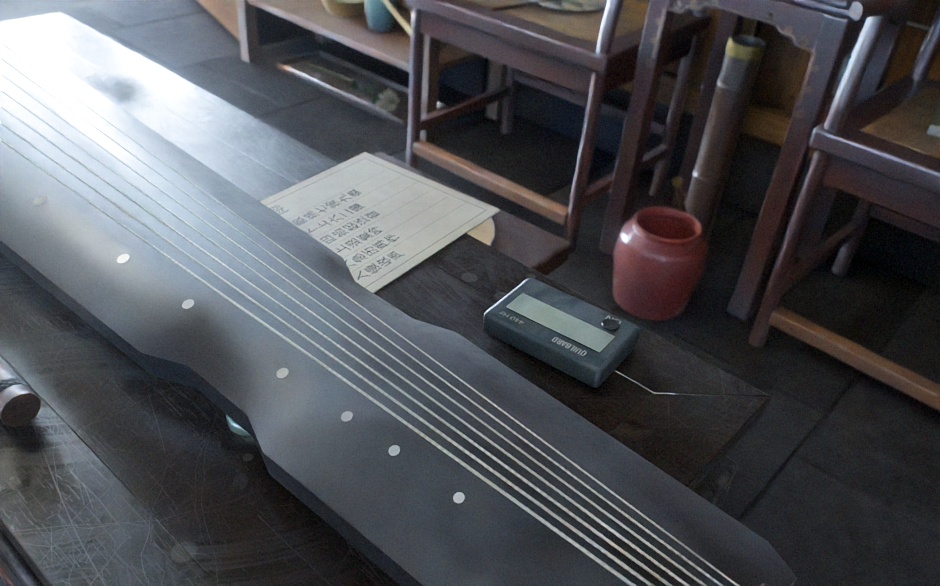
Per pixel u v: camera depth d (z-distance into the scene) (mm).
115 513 462
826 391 1653
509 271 689
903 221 1859
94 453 498
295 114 2546
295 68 2834
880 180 1451
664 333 1770
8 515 456
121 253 572
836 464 1490
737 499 1405
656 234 1873
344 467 439
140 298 541
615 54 1732
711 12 2077
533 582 386
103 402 532
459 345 531
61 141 683
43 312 602
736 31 1964
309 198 761
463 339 546
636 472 450
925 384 1533
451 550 401
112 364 562
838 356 1621
